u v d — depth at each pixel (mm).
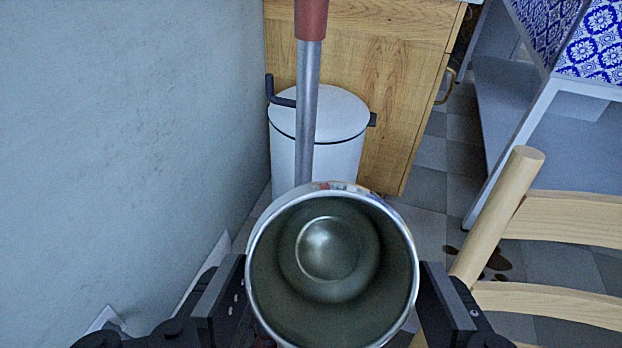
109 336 84
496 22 2374
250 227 1367
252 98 1148
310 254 210
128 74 590
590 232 341
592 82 884
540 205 318
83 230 577
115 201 636
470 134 1955
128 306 753
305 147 400
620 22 772
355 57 1057
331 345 132
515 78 2028
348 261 209
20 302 490
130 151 643
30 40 417
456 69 2625
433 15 912
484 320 96
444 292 102
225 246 1203
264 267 164
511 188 310
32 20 413
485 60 2209
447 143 1875
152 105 671
